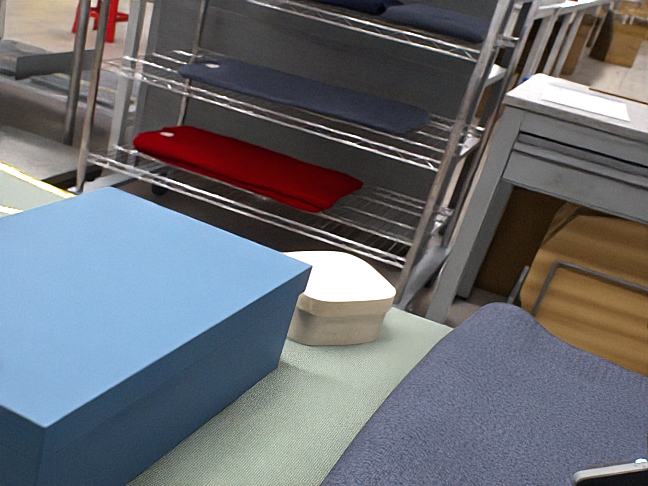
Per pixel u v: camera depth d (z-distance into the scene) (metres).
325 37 2.712
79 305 0.504
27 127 3.421
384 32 2.636
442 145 2.696
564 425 0.658
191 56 2.686
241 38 2.823
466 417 0.626
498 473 0.578
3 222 0.588
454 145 2.038
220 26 2.836
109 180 2.662
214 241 0.638
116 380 0.440
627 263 2.232
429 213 2.123
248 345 0.596
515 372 0.708
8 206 0.866
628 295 2.262
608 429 0.667
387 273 2.790
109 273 0.551
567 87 2.282
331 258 0.787
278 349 0.662
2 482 0.425
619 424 0.678
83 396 0.420
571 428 0.656
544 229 2.689
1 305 0.484
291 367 0.685
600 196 1.966
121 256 0.579
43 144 2.993
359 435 0.574
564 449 0.626
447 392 0.641
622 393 0.726
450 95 2.629
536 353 0.749
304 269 0.626
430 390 0.635
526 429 0.640
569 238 2.266
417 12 2.082
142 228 0.631
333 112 2.265
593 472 0.414
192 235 0.639
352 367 0.706
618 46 10.981
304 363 0.696
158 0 2.883
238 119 2.935
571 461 0.612
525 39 2.415
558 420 0.663
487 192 2.064
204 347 0.519
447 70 2.604
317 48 2.736
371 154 2.797
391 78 2.680
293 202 2.388
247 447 0.574
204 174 2.472
